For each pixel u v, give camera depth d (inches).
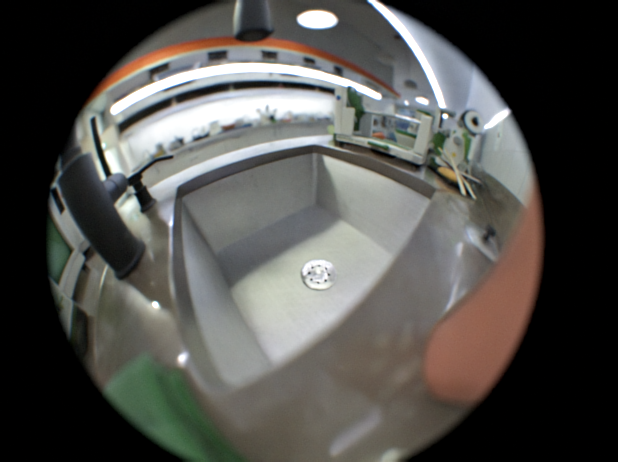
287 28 26.94
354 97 12.38
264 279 13.17
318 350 2.32
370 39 40.63
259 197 15.84
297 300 11.61
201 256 9.30
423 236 4.23
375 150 13.49
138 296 2.90
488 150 6.35
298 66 58.26
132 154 87.99
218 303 7.23
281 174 15.87
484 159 8.08
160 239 4.85
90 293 2.26
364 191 13.87
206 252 11.66
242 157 12.82
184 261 5.32
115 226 2.86
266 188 15.75
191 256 7.08
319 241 16.22
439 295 2.64
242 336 7.23
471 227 4.01
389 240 13.70
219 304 7.29
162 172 44.68
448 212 5.31
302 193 19.36
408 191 9.95
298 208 20.44
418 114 263.94
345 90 10.81
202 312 4.64
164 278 3.49
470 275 2.73
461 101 26.93
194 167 13.33
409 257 3.67
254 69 54.13
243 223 16.36
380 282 3.24
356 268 13.43
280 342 9.19
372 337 2.35
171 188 9.44
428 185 8.09
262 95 145.47
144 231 5.42
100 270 3.39
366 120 14.72
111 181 2.92
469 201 6.52
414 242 4.06
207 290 6.76
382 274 3.41
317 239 16.45
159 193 9.24
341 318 2.75
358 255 14.51
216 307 6.52
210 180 11.44
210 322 4.73
